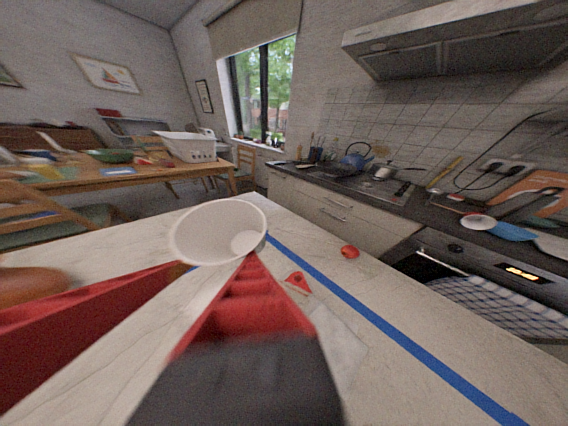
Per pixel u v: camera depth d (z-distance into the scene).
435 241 0.575
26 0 1.390
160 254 0.472
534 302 0.433
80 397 0.229
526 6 0.322
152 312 0.335
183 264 0.103
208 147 1.271
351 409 0.246
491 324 0.391
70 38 1.625
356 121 1.027
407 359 0.310
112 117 1.998
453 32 0.420
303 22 0.956
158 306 0.346
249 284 0.059
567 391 0.293
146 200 1.735
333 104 1.073
